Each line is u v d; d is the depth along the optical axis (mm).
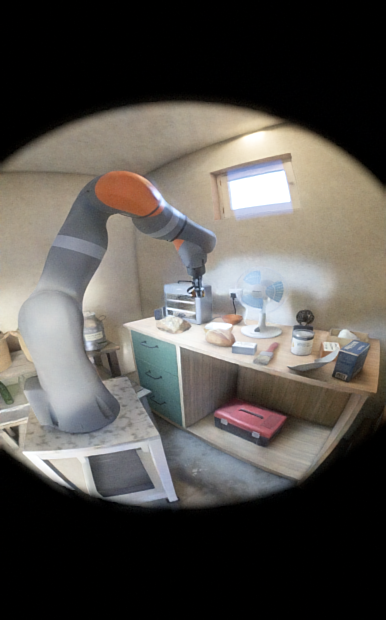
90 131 862
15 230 1306
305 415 1148
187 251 797
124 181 413
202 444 1149
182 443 1168
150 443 476
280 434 1055
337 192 782
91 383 516
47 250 1529
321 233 926
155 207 518
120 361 2159
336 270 922
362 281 832
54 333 408
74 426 461
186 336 1106
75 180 1517
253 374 1418
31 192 1296
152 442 478
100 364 1918
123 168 1559
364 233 760
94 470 654
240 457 918
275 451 910
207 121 859
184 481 819
